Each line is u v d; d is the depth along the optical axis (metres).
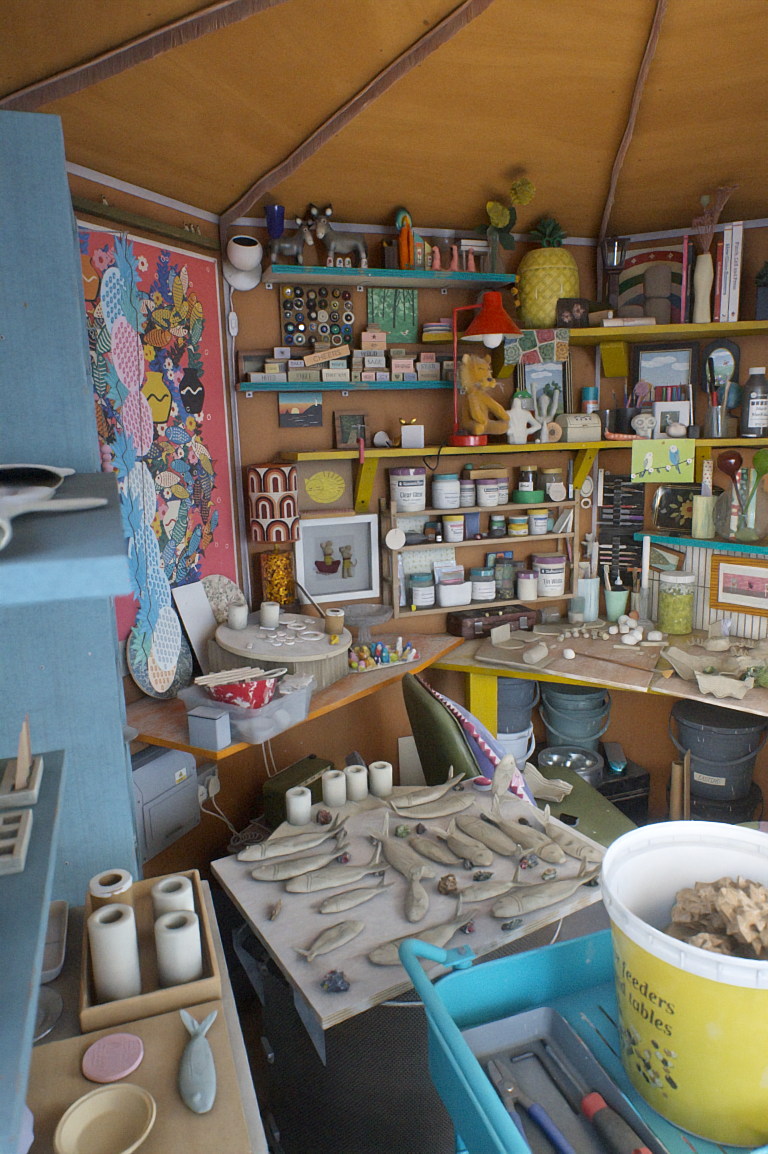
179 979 0.869
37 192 1.015
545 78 1.744
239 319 2.190
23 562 0.332
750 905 0.839
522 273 2.304
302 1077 1.254
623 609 2.632
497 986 0.990
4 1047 0.426
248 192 2.014
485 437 2.231
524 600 2.537
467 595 2.472
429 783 1.964
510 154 2.009
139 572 1.679
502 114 1.849
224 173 1.900
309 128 1.806
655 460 2.355
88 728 1.162
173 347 1.989
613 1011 1.005
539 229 2.317
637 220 2.383
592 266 2.528
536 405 2.447
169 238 1.956
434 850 1.360
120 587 0.343
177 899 0.931
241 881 1.304
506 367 2.413
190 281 2.031
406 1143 1.200
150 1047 0.790
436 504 2.405
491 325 2.123
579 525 2.689
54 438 1.075
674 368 2.480
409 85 1.713
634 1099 0.872
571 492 2.530
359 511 2.406
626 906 0.959
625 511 2.626
